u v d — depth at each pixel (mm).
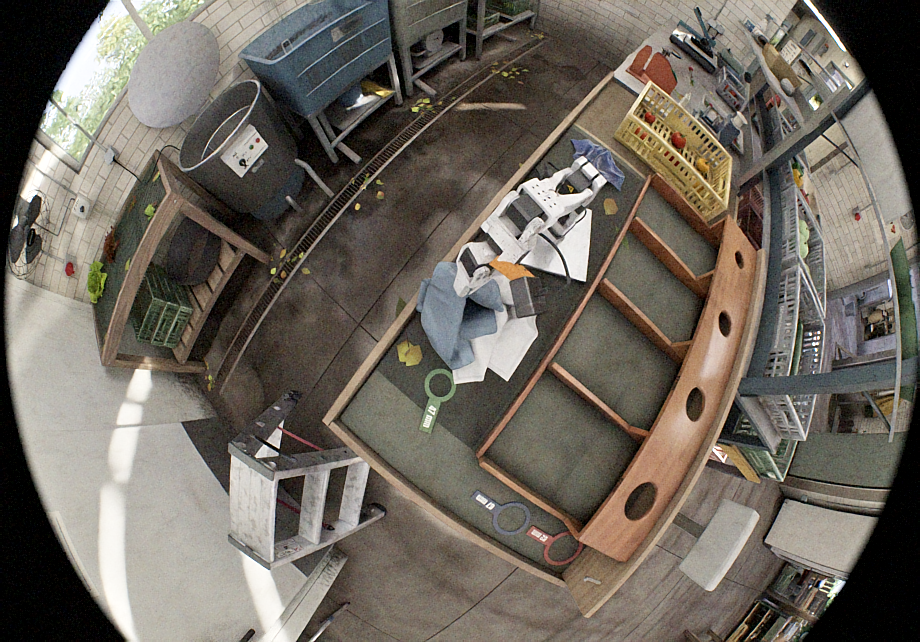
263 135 977
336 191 1612
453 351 552
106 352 549
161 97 551
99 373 531
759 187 1794
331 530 916
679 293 605
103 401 488
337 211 1587
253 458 631
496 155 1670
